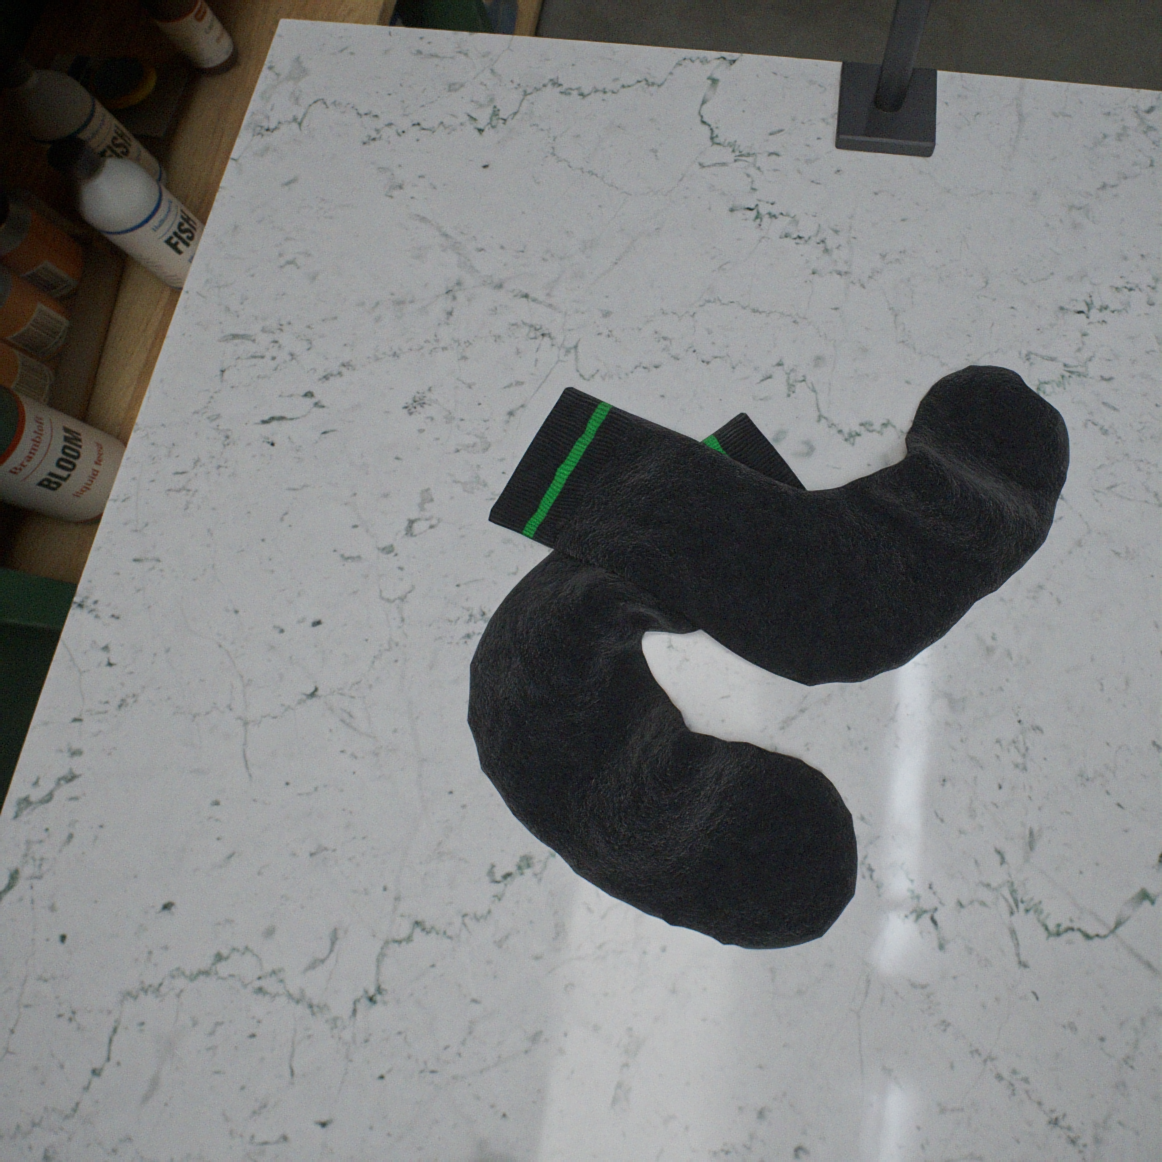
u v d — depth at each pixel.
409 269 0.450
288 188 0.467
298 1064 0.333
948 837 0.360
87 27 0.903
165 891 0.353
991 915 0.351
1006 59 1.520
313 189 0.467
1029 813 0.364
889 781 0.368
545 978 0.343
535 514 0.397
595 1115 0.328
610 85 0.490
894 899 0.353
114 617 0.390
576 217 0.460
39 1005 0.339
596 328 0.439
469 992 0.341
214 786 0.367
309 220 0.460
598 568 0.382
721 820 0.352
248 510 0.407
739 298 0.444
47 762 0.369
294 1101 0.329
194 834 0.360
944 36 1.537
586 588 0.367
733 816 0.353
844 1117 0.328
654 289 0.446
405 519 0.406
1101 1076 0.332
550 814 0.355
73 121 0.715
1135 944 0.347
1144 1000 0.341
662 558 0.375
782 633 0.378
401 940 0.347
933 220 0.460
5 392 0.602
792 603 0.380
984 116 0.483
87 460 0.668
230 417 0.422
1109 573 0.397
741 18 1.549
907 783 0.368
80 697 0.378
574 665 0.361
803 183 0.468
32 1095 0.328
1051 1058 0.334
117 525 0.404
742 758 0.355
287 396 0.426
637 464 0.402
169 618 0.390
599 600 0.363
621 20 1.547
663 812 0.339
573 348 0.435
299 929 0.349
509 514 0.397
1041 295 0.445
